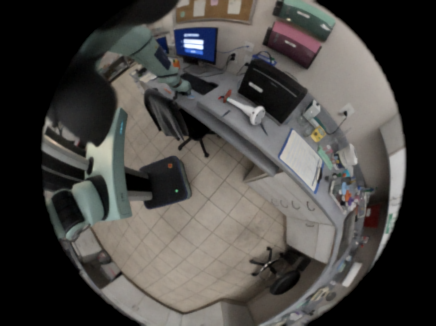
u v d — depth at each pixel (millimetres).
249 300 666
